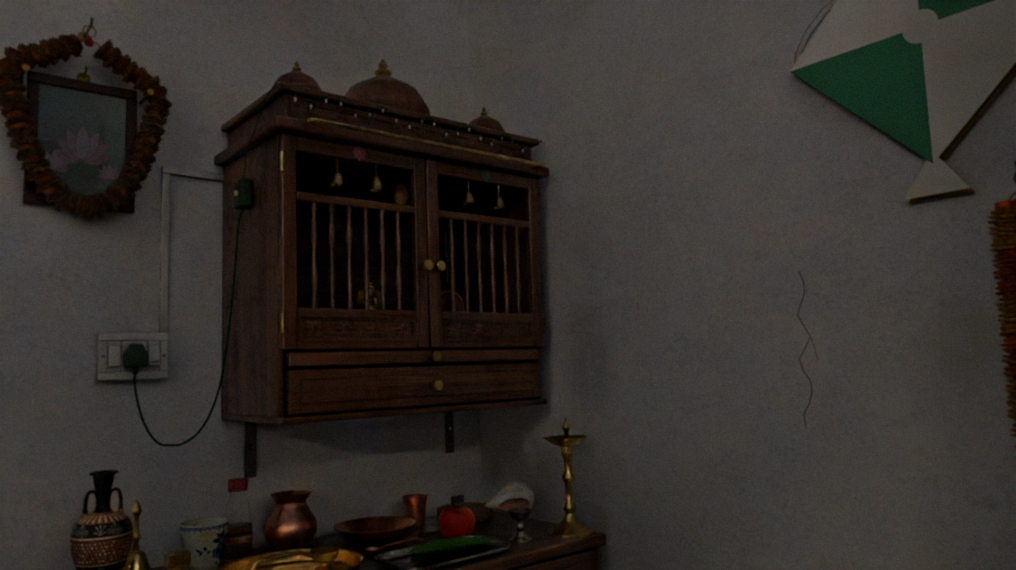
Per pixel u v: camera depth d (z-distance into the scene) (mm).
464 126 1613
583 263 1690
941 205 1128
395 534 1542
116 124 1456
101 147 1436
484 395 1594
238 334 1479
